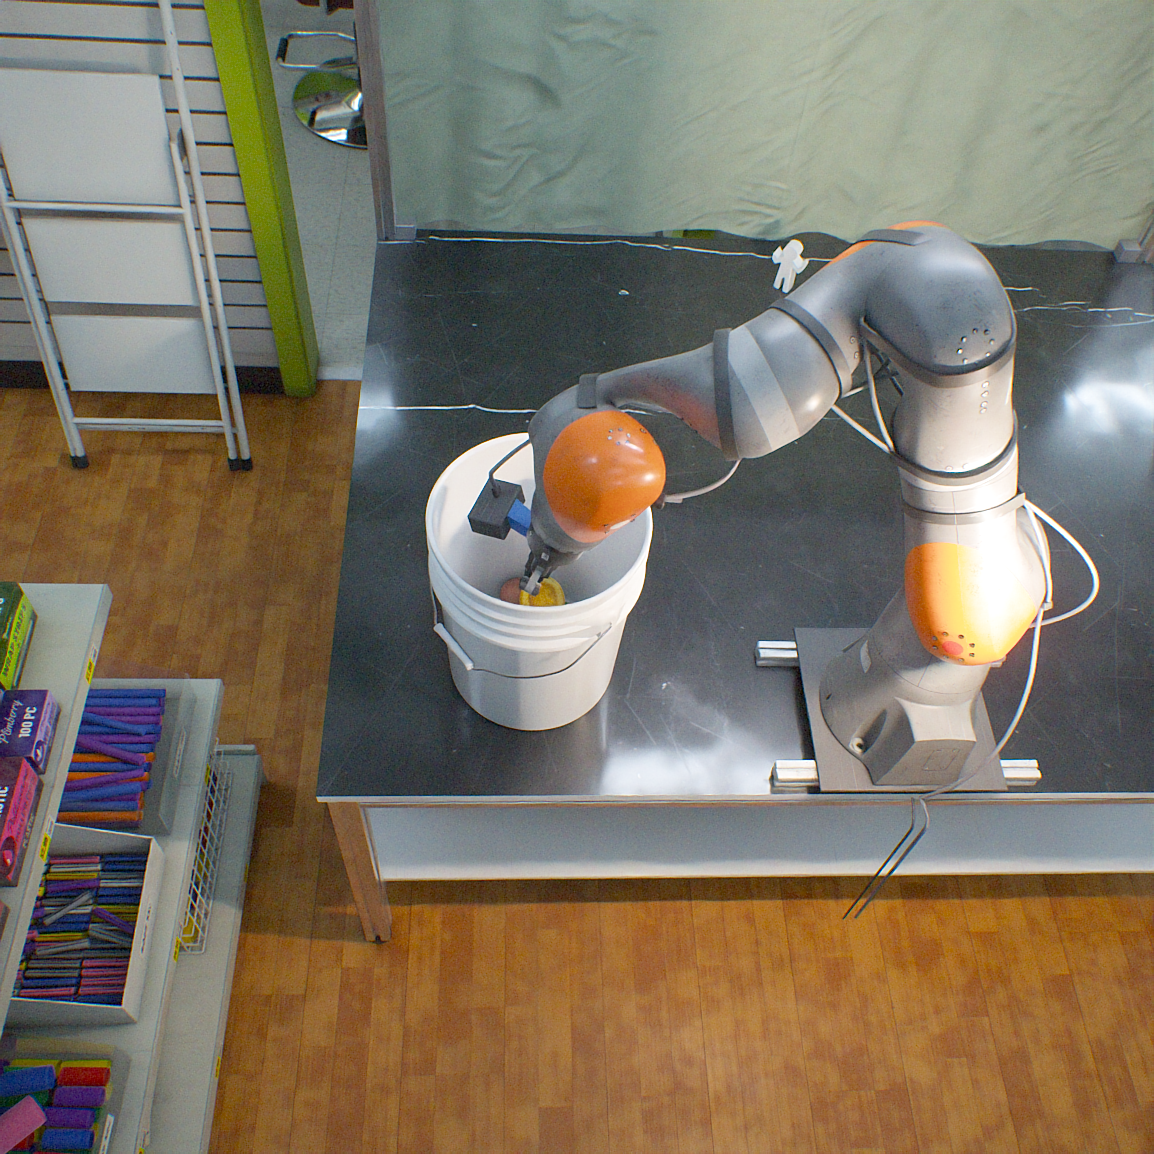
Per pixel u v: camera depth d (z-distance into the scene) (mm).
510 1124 2064
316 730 2501
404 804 1700
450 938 2254
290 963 2205
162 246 2492
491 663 1571
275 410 3046
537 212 2415
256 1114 2047
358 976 2199
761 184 2353
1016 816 2232
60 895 1765
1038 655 1869
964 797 1725
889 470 2088
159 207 2409
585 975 2229
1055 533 2026
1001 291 1116
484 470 1607
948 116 2245
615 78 2169
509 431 2083
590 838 2148
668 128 2242
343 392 3101
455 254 2363
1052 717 1801
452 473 1548
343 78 3923
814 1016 2211
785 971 2259
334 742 1694
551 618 1445
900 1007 2232
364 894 2029
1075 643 1888
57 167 2364
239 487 2884
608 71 2155
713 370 1167
